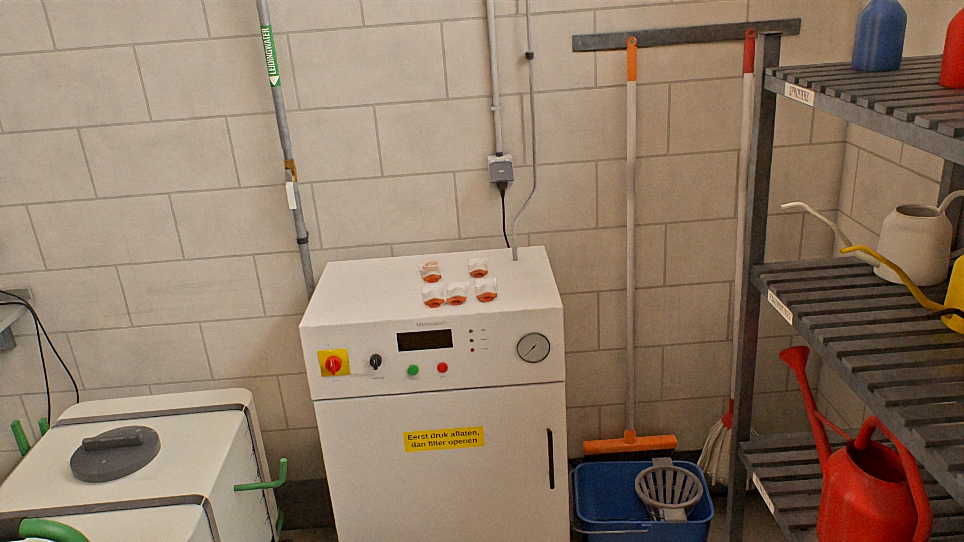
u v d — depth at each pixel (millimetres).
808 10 1948
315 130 2028
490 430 1857
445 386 1805
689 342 2310
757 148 1537
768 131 1524
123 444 1793
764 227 1603
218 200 2094
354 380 1791
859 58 1339
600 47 1961
